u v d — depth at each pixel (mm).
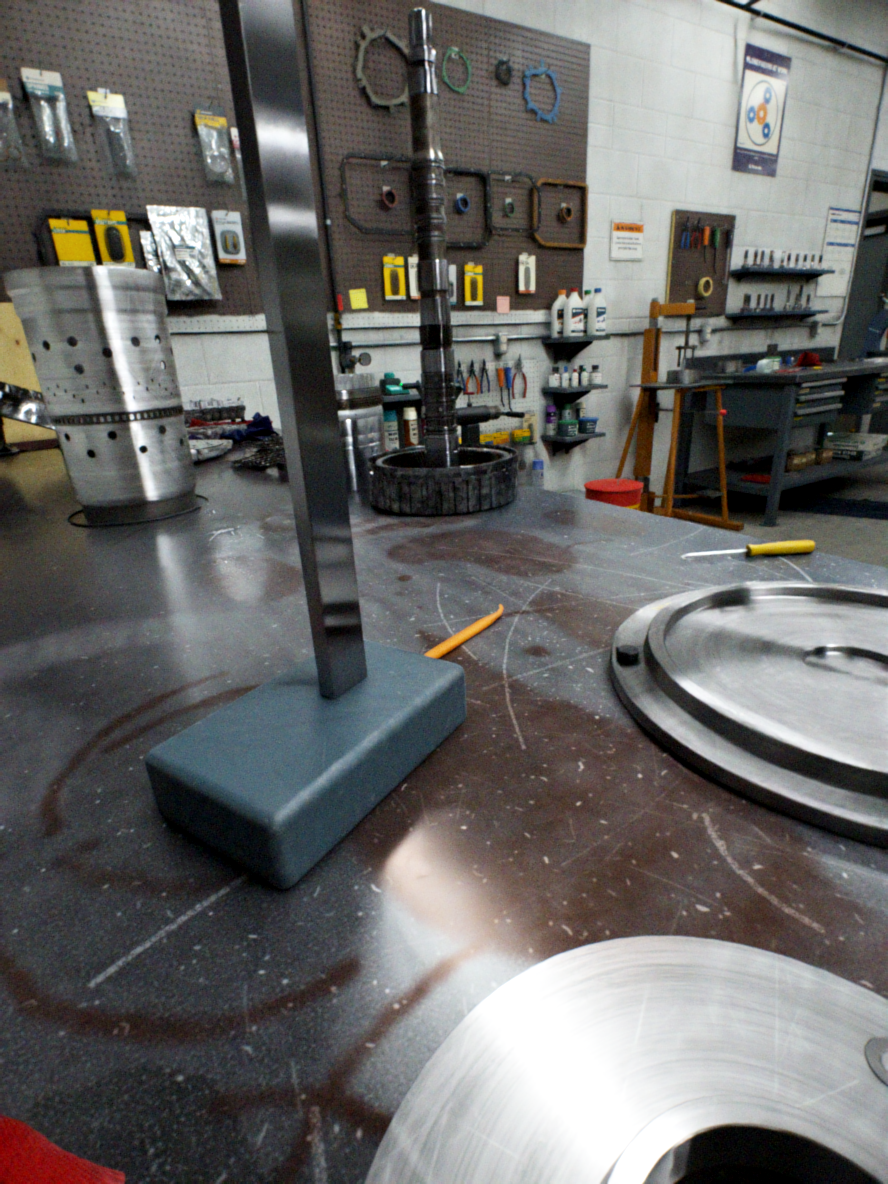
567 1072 153
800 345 4458
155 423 881
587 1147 139
